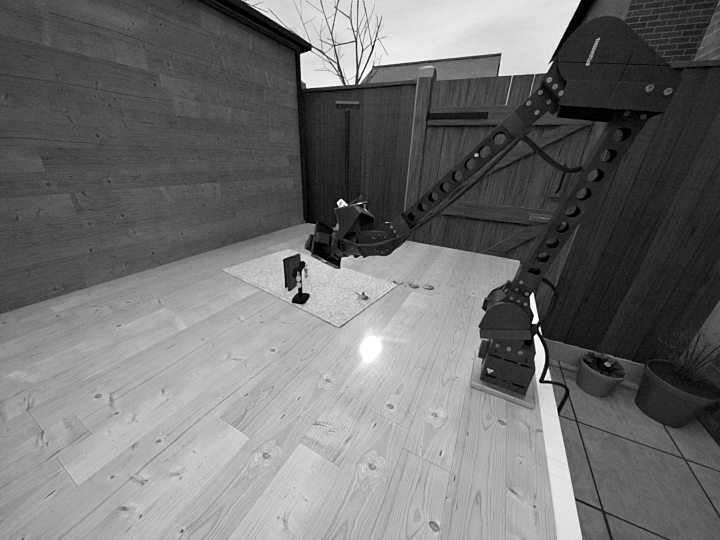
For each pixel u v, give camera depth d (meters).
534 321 0.767
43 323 0.661
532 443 0.427
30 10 0.623
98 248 0.842
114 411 0.448
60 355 0.562
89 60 0.731
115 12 0.755
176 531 0.309
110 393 0.481
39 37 0.645
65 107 0.712
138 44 0.817
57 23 0.665
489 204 1.682
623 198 1.439
